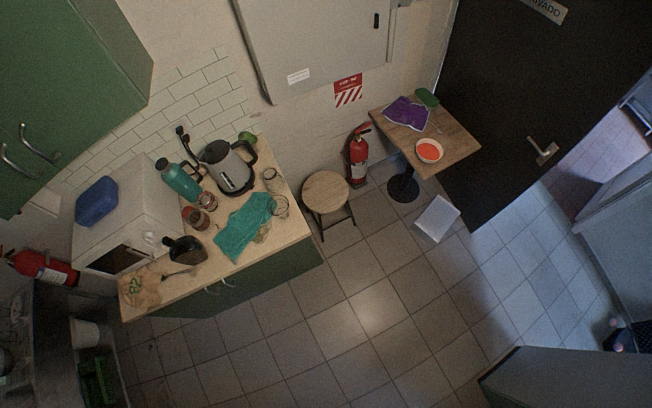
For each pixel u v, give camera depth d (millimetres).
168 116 809
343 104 1258
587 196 1729
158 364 1438
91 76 347
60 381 745
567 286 1415
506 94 950
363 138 1474
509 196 1191
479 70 1046
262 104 1019
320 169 1689
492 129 1144
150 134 821
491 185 1319
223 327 1573
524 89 835
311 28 680
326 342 1492
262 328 1560
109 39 349
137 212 689
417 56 1174
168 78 691
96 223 689
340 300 1614
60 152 411
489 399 1078
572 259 1501
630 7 283
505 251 1630
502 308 1446
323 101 1179
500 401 941
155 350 1491
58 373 762
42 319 837
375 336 1482
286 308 1615
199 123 919
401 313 1533
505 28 766
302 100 1111
